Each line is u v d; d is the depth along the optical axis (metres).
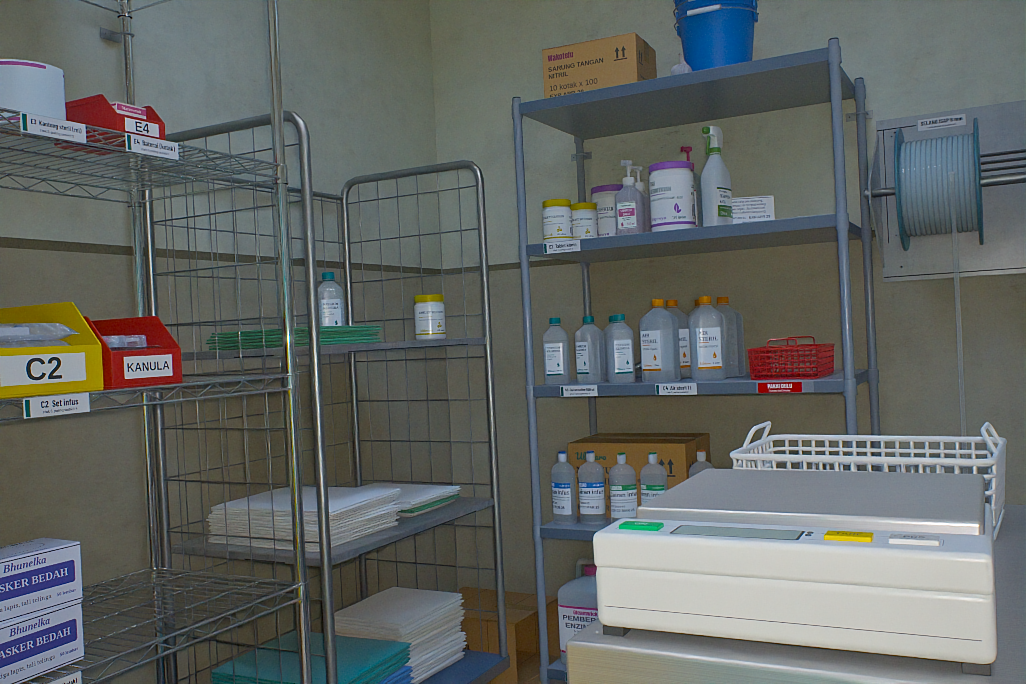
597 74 2.619
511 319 3.231
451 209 3.331
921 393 2.627
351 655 2.226
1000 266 2.522
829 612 0.602
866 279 2.639
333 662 1.953
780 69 2.317
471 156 3.287
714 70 2.384
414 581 3.120
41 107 1.500
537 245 2.634
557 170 3.133
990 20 2.520
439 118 3.344
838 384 2.265
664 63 2.948
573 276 3.116
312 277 1.946
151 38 2.241
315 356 1.946
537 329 3.185
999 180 2.326
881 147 2.653
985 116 2.528
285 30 2.665
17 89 1.479
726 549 0.631
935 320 2.605
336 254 2.827
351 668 2.135
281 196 1.916
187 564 2.272
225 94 2.448
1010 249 2.510
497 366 3.262
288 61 2.671
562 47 2.660
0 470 1.863
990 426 0.989
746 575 0.626
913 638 0.580
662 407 2.985
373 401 2.802
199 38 2.376
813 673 0.588
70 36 2.045
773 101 2.649
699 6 2.498
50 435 1.963
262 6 2.586
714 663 0.618
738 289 2.860
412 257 3.189
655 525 0.675
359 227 2.933
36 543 1.512
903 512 0.674
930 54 2.591
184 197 2.311
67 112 1.648
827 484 0.804
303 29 2.735
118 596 2.095
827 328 2.740
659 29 2.953
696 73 2.406
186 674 2.256
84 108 1.627
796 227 2.300
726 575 0.633
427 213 3.283
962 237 2.563
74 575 1.500
